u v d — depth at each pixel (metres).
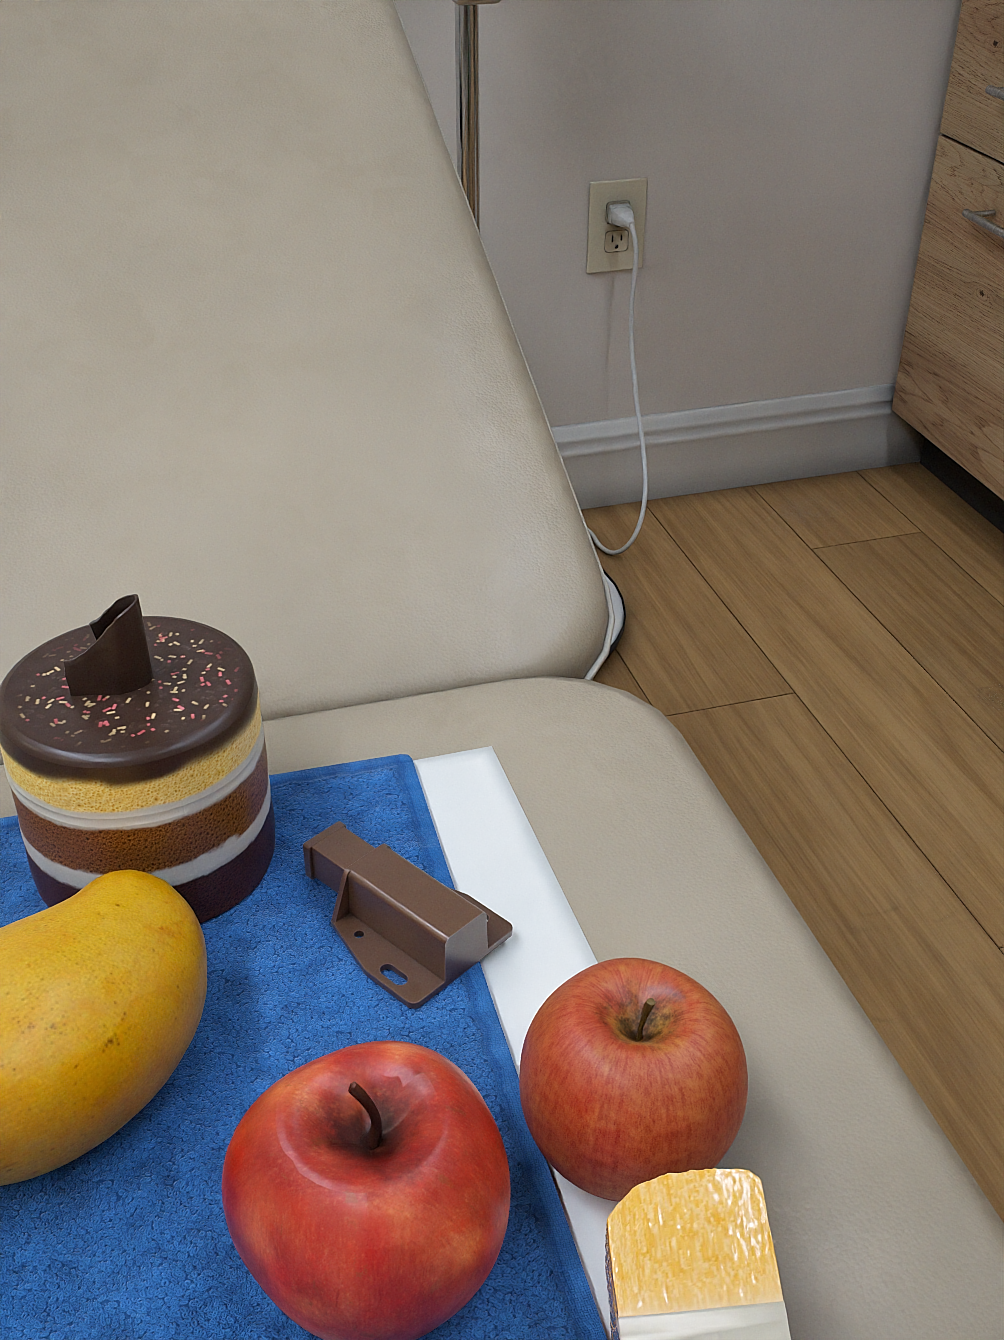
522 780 0.556
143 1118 0.420
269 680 0.603
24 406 0.662
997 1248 0.395
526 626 0.632
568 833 0.530
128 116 0.776
